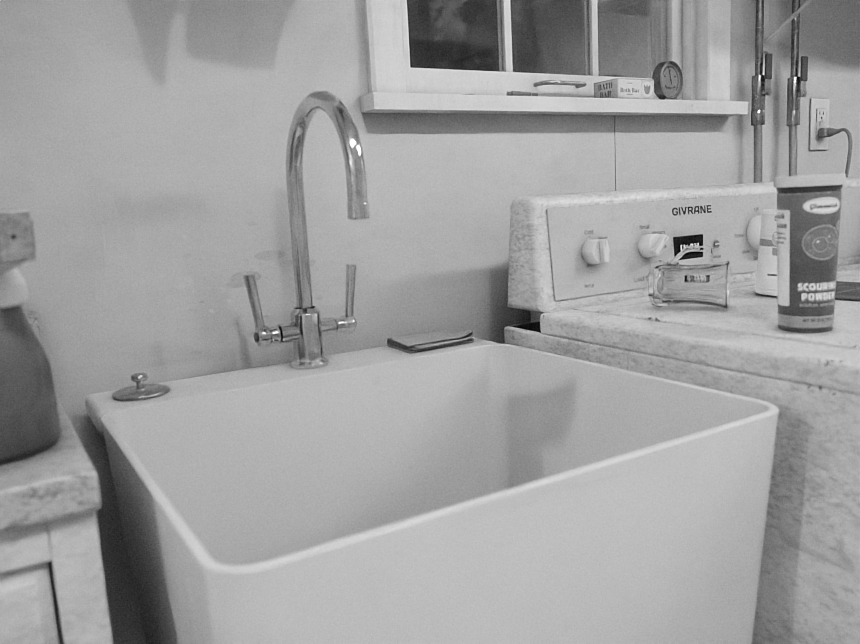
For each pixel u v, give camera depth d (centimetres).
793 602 82.2
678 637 71.8
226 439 95.1
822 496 77.7
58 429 66.5
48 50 93.6
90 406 92.9
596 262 115.6
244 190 108.1
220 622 49.2
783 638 83.9
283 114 109.8
